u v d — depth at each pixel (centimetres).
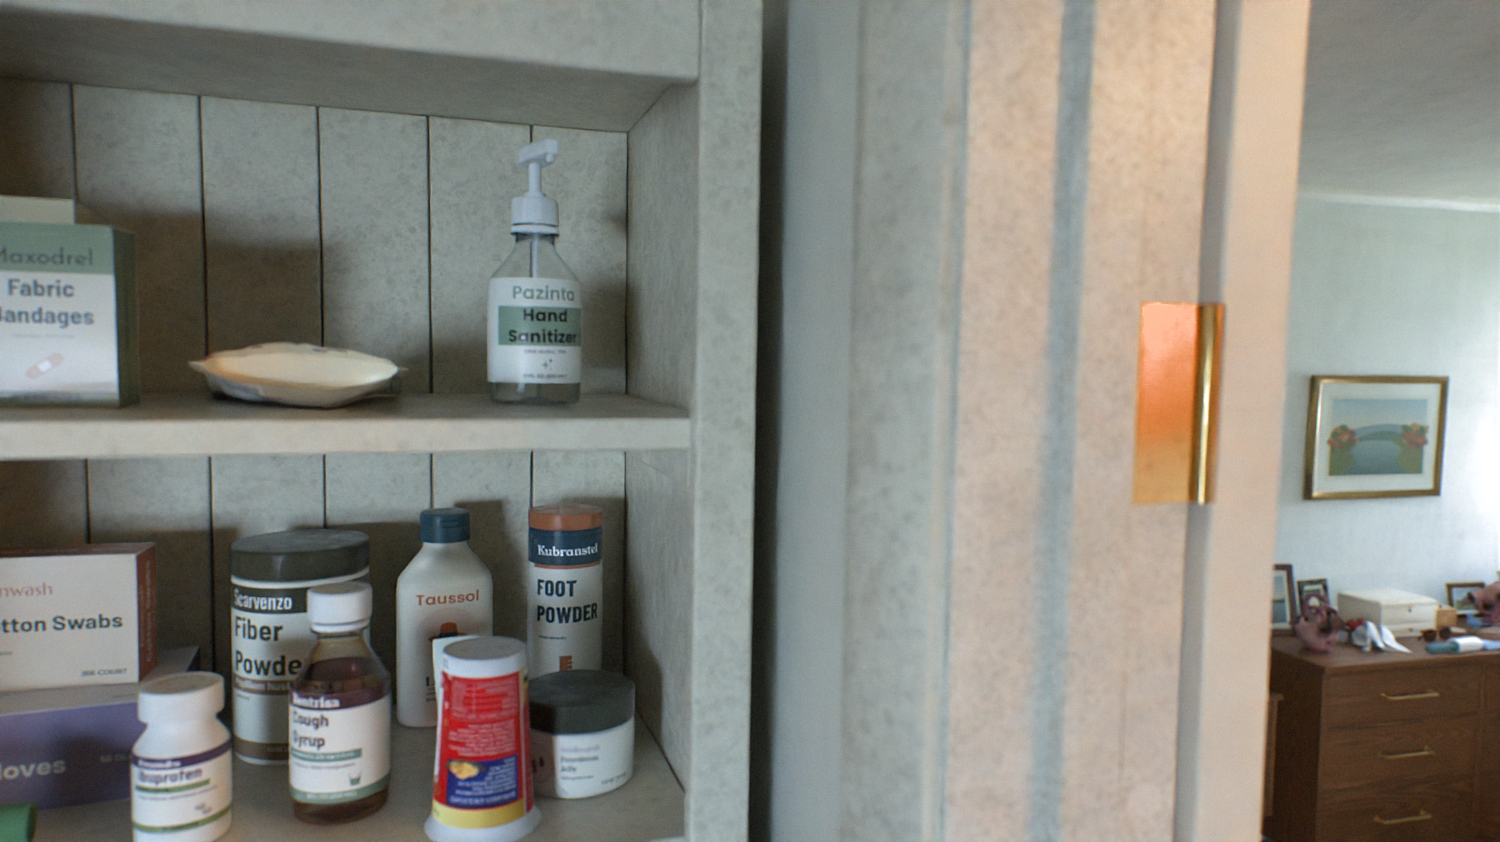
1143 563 46.2
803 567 60.4
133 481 77.0
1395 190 378.6
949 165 42.3
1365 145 298.4
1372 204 385.2
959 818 44.4
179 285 76.9
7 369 58.2
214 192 77.1
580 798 66.9
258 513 79.7
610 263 86.3
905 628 44.5
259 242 78.2
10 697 66.4
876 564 45.5
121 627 68.7
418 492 83.1
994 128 42.3
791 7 61.8
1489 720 360.3
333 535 76.5
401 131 80.6
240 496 79.2
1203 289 47.6
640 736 77.5
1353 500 394.4
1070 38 43.0
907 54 43.0
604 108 77.5
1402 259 392.0
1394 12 183.5
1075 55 43.1
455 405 67.6
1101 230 42.9
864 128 45.4
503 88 72.1
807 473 59.7
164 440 51.8
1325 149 304.5
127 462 76.8
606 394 85.9
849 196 53.5
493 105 77.3
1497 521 417.2
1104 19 42.1
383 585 82.9
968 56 41.7
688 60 56.3
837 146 55.0
